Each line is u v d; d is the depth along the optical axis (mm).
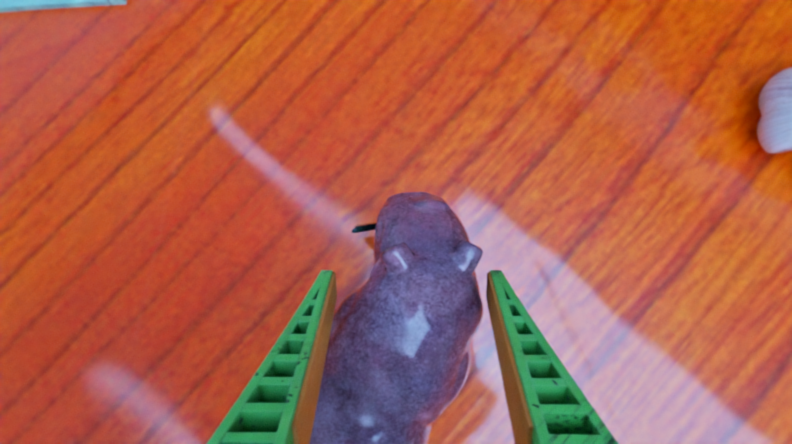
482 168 267
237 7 282
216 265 263
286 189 268
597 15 276
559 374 144
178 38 280
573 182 264
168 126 274
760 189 262
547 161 266
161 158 272
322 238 264
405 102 272
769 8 274
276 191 268
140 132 274
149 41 281
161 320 260
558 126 269
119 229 267
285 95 275
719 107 268
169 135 273
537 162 266
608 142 267
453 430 249
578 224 261
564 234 261
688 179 263
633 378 251
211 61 278
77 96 277
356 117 272
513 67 274
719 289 255
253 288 261
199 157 271
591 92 271
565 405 133
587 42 274
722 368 250
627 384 250
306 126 272
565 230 261
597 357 252
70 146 274
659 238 259
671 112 268
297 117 273
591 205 263
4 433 255
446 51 276
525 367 146
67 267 265
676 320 254
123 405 255
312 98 274
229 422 130
